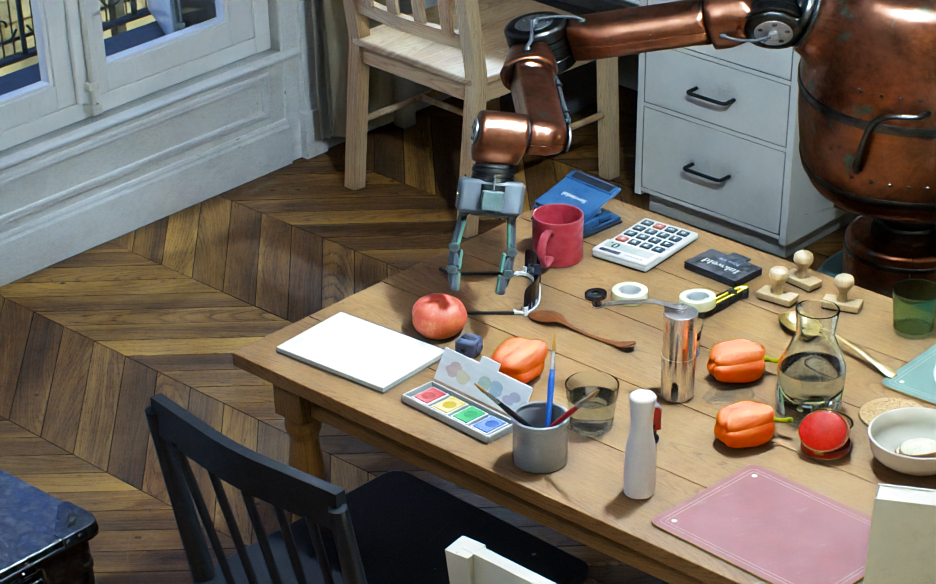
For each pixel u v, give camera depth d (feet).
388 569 11.764
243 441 15.287
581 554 14.146
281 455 15.136
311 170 18.784
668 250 12.775
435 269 12.708
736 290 12.350
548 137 11.669
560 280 12.588
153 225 17.979
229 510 10.975
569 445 11.163
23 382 15.958
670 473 10.943
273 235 17.811
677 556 10.370
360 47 17.771
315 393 11.634
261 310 16.805
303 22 18.286
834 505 10.666
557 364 11.822
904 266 13.115
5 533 12.601
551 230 12.560
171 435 10.867
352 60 17.872
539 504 10.856
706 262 12.646
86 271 17.342
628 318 12.221
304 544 11.960
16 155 16.729
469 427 11.236
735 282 12.464
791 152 16.713
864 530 10.488
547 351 11.627
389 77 18.666
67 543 12.566
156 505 14.642
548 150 11.708
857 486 10.827
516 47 12.496
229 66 18.067
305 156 18.967
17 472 14.979
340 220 18.018
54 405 15.694
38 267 17.351
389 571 11.748
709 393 11.562
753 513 10.619
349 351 11.884
